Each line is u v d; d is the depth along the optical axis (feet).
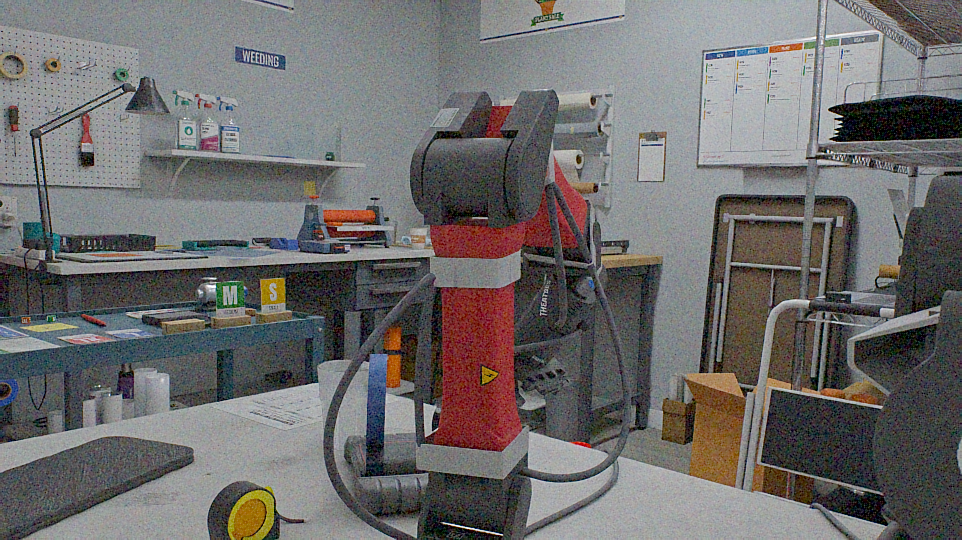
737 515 3.187
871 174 10.738
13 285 10.410
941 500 0.606
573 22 13.840
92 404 9.085
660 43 12.747
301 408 4.616
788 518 3.172
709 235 12.345
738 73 11.866
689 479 3.593
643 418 12.964
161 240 11.904
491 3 15.070
